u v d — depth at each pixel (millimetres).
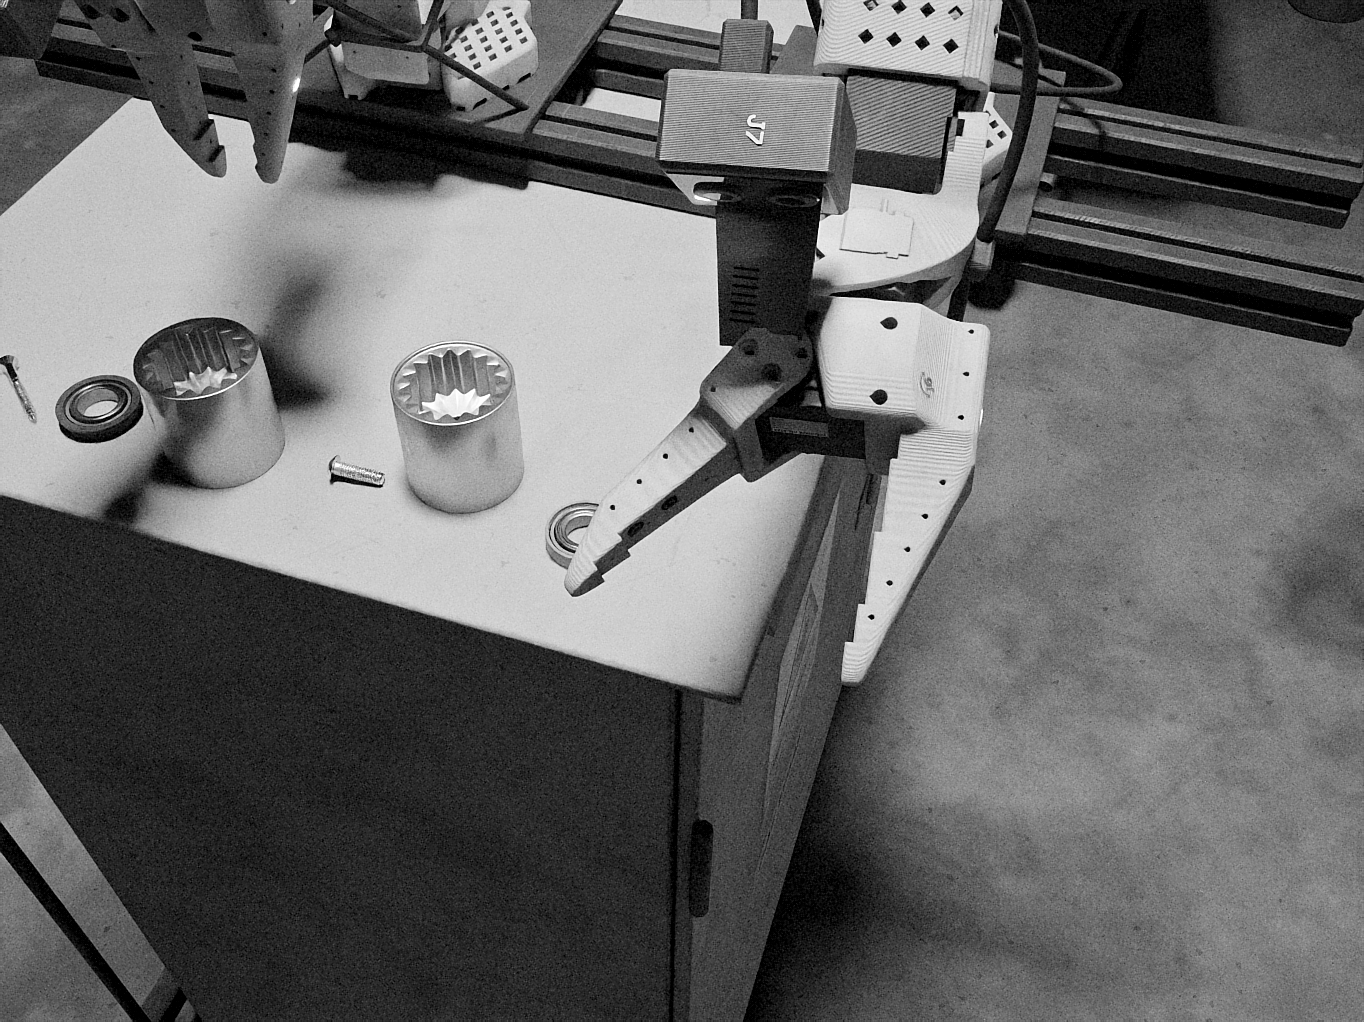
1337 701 1593
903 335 350
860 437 367
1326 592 1703
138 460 554
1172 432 1890
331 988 919
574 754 573
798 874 1432
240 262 641
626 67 740
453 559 522
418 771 633
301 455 557
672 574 519
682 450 363
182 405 508
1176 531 1767
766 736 797
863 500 1082
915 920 1400
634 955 711
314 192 679
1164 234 620
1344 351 2012
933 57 387
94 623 627
